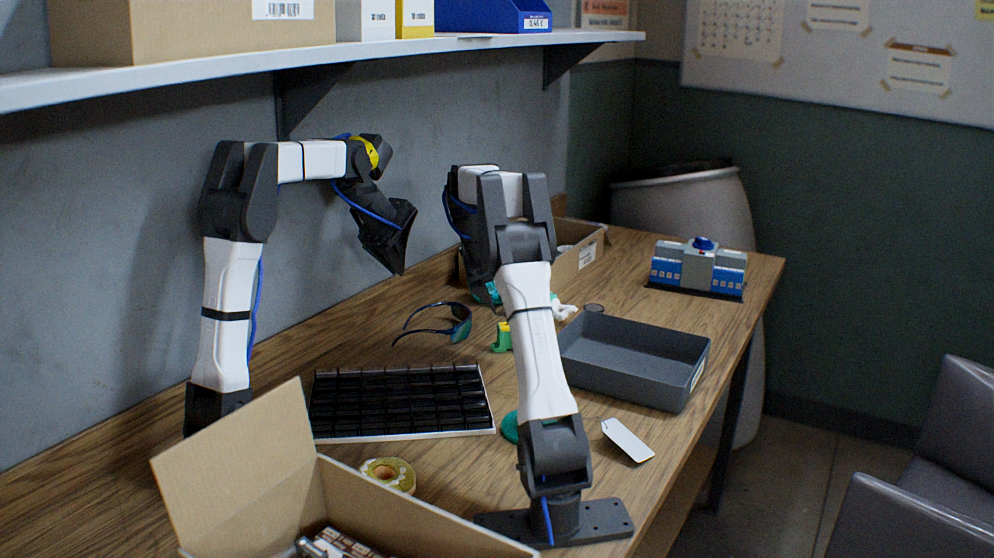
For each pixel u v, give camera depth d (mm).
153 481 871
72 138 766
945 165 1981
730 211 2070
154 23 618
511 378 1188
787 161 2269
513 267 854
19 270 731
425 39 988
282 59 762
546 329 833
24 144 710
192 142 933
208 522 635
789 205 2307
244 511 677
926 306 2129
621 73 2362
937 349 2141
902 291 2164
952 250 2035
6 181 698
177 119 902
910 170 2049
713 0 2234
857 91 2067
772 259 1773
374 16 917
